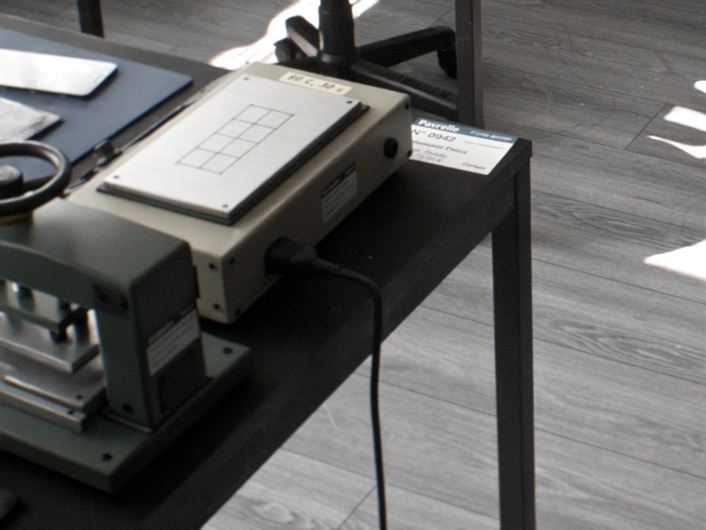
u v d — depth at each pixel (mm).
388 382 2594
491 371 2621
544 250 2908
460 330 2710
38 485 1259
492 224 1672
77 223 1275
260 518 2330
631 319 2740
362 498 2369
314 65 3208
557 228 2967
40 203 1250
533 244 2923
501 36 3596
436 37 3364
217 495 1318
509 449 1855
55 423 1277
